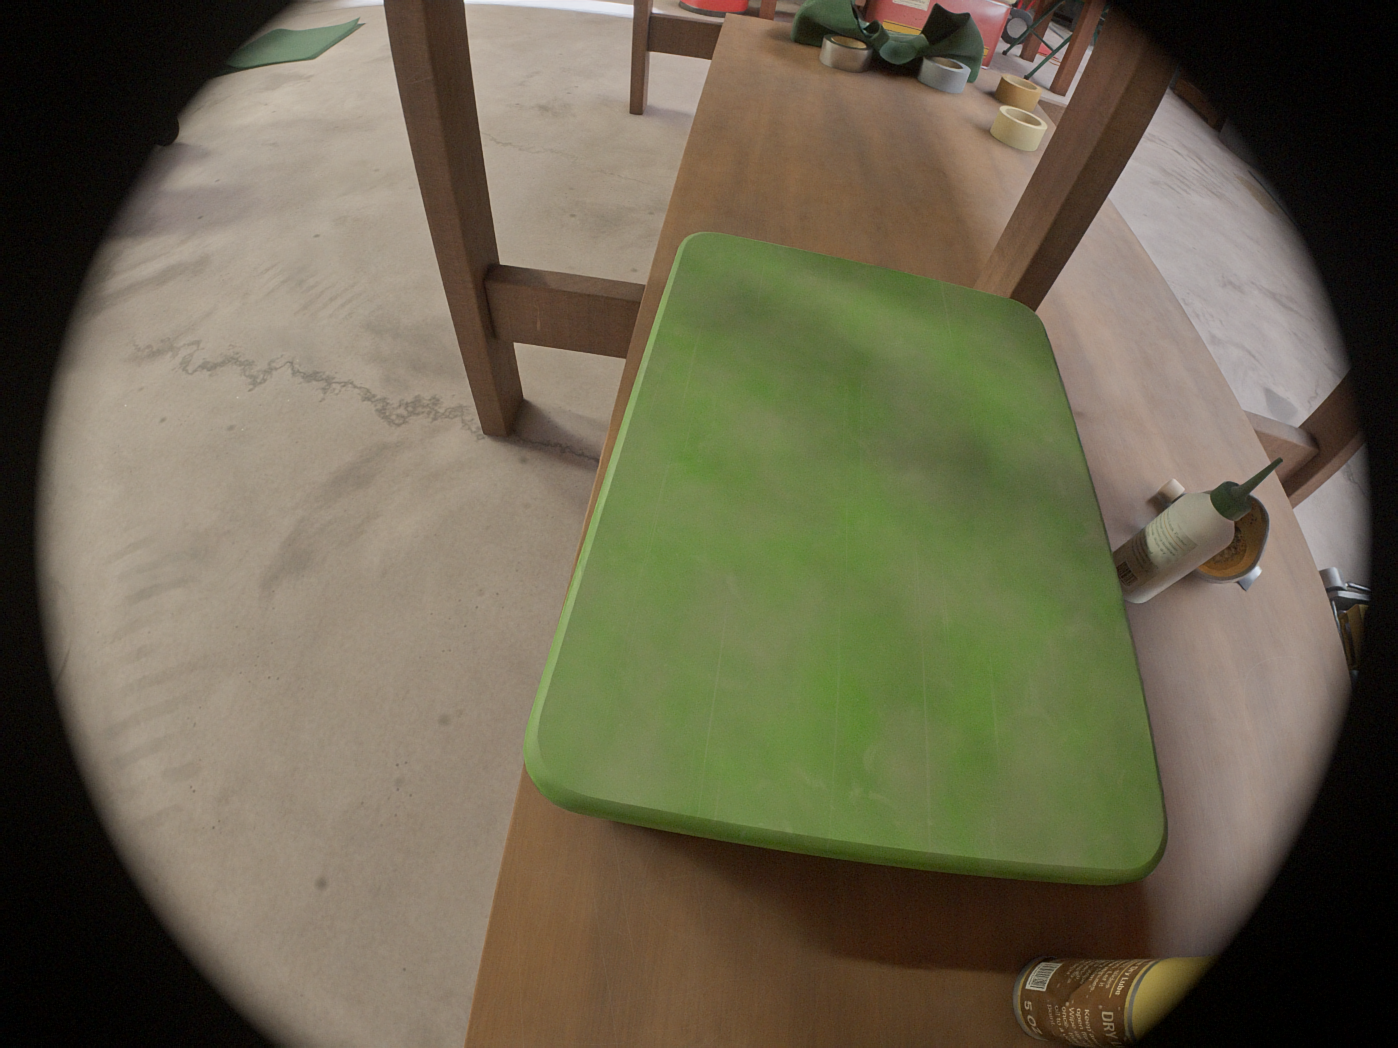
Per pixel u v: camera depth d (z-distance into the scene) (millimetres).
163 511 712
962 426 410
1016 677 308
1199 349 744
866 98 1084
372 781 580
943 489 375
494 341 728
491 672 660
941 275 737
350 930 502
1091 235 884
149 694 586
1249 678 461
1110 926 344
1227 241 1688
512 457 829
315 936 493
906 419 407
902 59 1218
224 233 1060
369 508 756
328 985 472
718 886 340
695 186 787
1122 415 632
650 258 1132
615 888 333
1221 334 1306
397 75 446
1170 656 464
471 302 649
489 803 585
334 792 568
